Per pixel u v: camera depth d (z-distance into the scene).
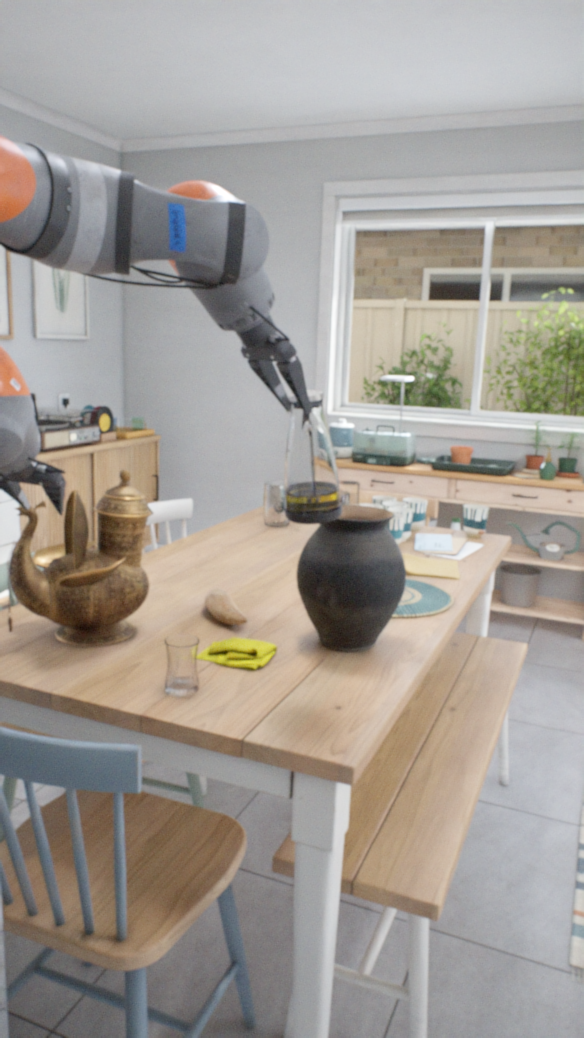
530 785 2.496
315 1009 1.292
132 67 3.322
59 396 4.348
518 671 2.253
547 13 2.648
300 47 3.030
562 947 1.820
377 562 1.477
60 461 3.805
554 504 3.703
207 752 1.279
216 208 1.019
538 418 4.069
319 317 4.312
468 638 2.487
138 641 1.566
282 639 1.603
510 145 3.791
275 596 1.874
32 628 1.614
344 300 4.353
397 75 3.303
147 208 0.984
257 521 2.653
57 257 0.971
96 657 1.480
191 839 1.436
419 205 4.011
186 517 2.722
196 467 4.806
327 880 1.232
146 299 4.723
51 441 3.700
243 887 1.981
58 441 3.746
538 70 3.185
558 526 4.037
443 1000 1.660
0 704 1.442
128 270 1.020
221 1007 1.622
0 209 0.874
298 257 4.307
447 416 4.237
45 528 3.760
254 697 1.337
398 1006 1.640
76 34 2.981
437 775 1.682
